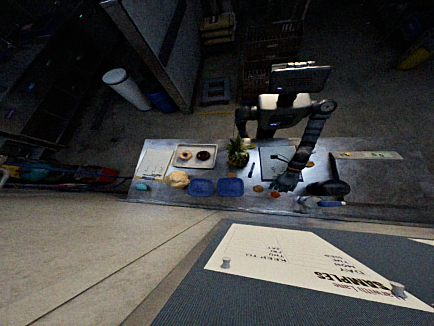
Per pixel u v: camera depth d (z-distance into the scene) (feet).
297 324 0.287
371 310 0.337
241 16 10.092
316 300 0.358
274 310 0.319
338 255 0.650
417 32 5.685
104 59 11.131
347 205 2.508
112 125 8.332
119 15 3.441
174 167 3.367
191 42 7.211
